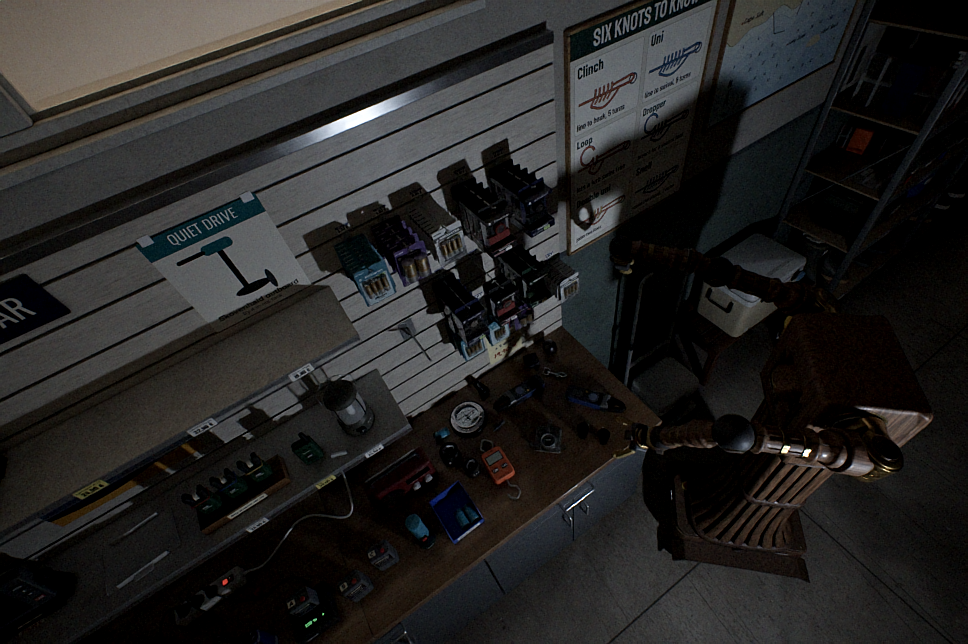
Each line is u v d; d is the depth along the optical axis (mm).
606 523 2346
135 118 884
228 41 927
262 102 960
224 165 964
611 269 2101
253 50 921
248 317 1208
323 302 1240
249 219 1056
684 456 2508
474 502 1634
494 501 1626
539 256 1713
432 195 1292
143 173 921
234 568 1567
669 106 1642
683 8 1411
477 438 1794
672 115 1680
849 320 1288
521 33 1182
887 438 1102
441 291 1475
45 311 937
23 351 966
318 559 1586
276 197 1061
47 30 787
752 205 2498
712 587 2104
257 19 931
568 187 1600
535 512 1581
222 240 1051
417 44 1059
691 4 1418
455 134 1217
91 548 1319
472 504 1628
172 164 939
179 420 1052
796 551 1985
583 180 1627
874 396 1136
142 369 1140
